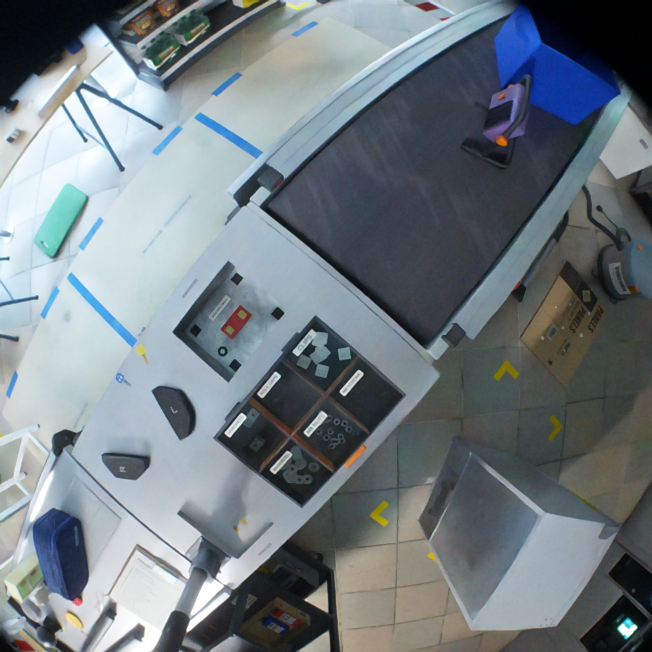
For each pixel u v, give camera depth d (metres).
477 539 1.171
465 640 1.926
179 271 1.602
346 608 1.847
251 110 1.506
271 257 0.779
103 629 0.861
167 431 0.820
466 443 1.635
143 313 1.621
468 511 1.316
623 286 1.413
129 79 1.435
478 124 0.742
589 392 1.727
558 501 1.043
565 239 1.621
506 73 0.667
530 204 0.771
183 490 0.839
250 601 1.245
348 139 0.746
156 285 1.607
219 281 0.836
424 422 1.718
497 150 0.752
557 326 1.669
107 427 0.816
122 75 1.425
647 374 1.728
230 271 0.852
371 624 1.870
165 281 1.606
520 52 0.560
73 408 1.667
